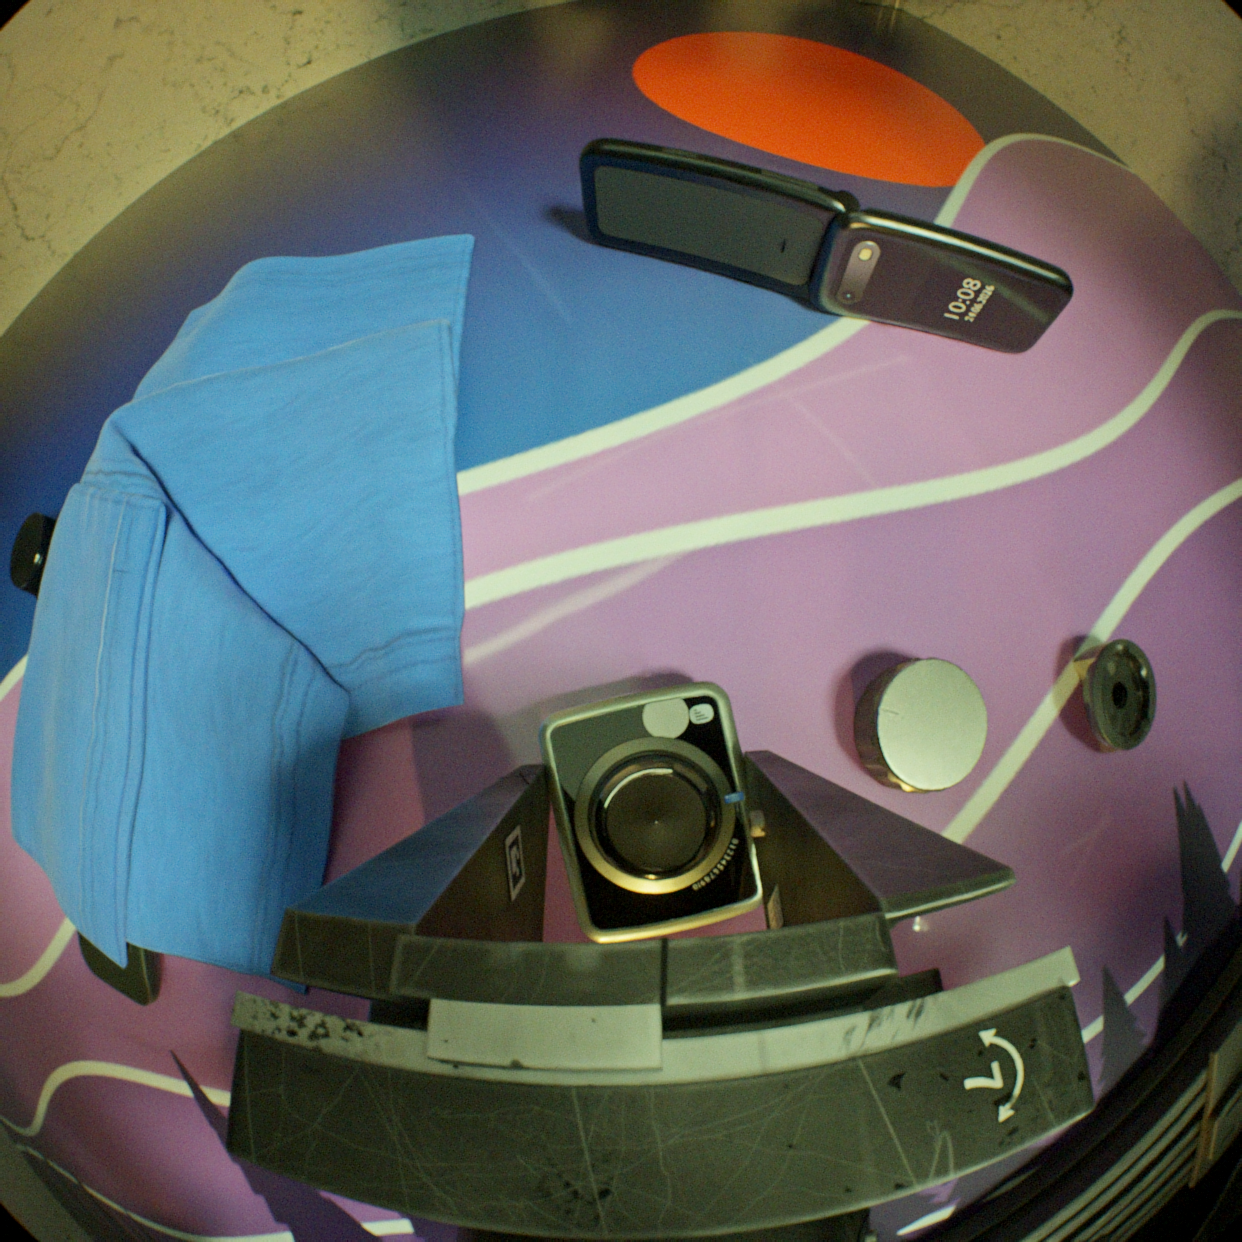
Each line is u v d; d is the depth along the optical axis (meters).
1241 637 0.169
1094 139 0.281
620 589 0.180
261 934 0.151
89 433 0.207
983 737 0.147
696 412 0.194
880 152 0.237
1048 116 0.282
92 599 0.146
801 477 0.187
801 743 0.168
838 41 0.289
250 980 0.150
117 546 0.143
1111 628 0.173
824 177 0.228
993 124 0.261
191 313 0.215
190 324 0.212
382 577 0.171
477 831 0.095
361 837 0.163
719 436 0.191
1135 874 0.150
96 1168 0.097
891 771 0.147
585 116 0.244
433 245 0.213
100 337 0.226
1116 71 0.188
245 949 0.149
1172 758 0.159
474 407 0.196
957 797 0.162
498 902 0.093
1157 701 0.165
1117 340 0.207
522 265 0.213
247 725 0.153
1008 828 0.159
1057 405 0.196
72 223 0.236
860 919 0.051
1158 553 0.180
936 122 0.254
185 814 0.151
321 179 0.242
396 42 0.291
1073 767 0.162
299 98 0.285
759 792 0.131
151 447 0.167
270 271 0.200
